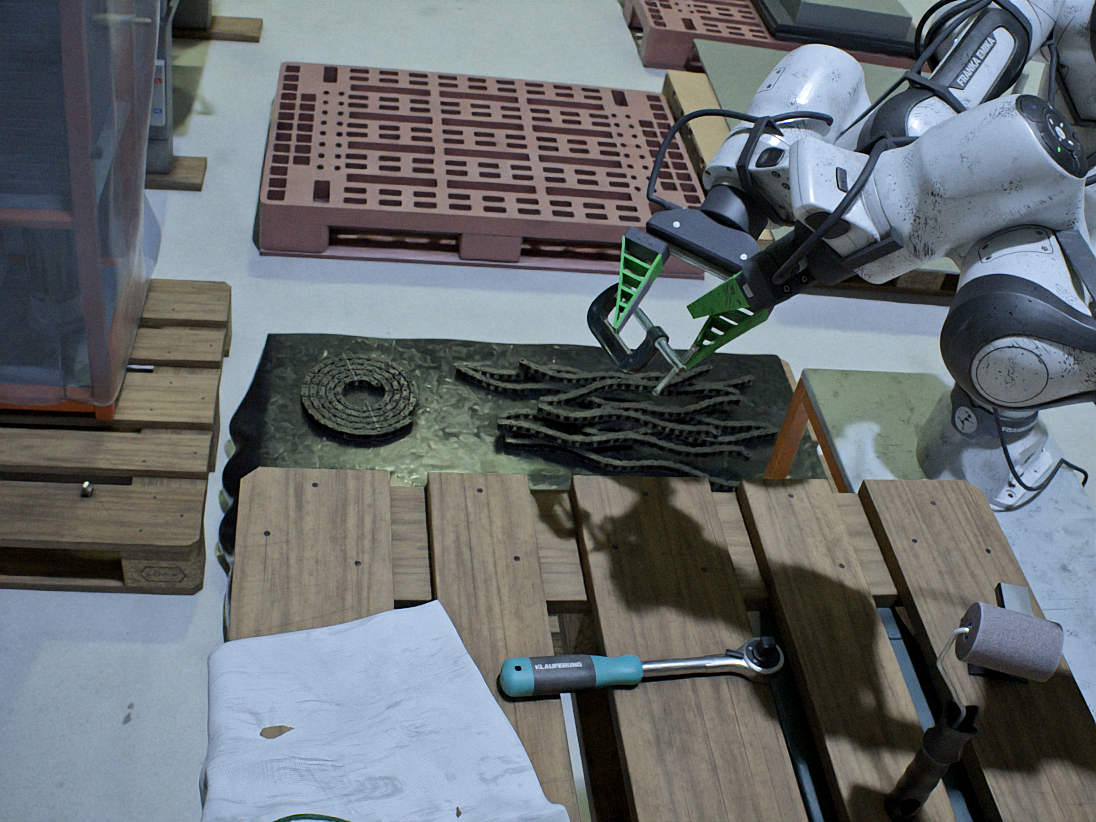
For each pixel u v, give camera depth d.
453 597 1.076
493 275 3.154
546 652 1.049
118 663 2.034
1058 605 1.495
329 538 1.098
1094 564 1.568
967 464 1.599
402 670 1.002
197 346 2.504
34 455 2.173
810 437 2.671
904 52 4.476
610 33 4.499
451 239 3.201
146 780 1.875
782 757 1.010
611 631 1.082
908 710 1.074
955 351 0.804
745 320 1.023
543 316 3.061
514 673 0.993
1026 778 1.036
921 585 1.201
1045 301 0.769
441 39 4.188
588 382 2.622
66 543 2.043
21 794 1.796
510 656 1.038
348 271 3.047
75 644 2.042
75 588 2.121
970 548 1.257
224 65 3.764
